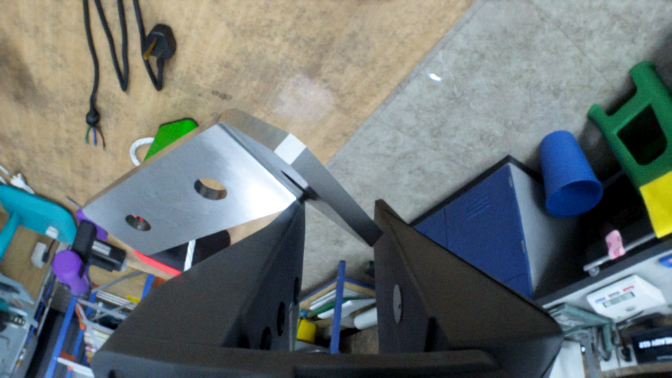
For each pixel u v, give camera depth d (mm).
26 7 374
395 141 1729
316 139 536
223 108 504
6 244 744
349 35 397
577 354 1457
